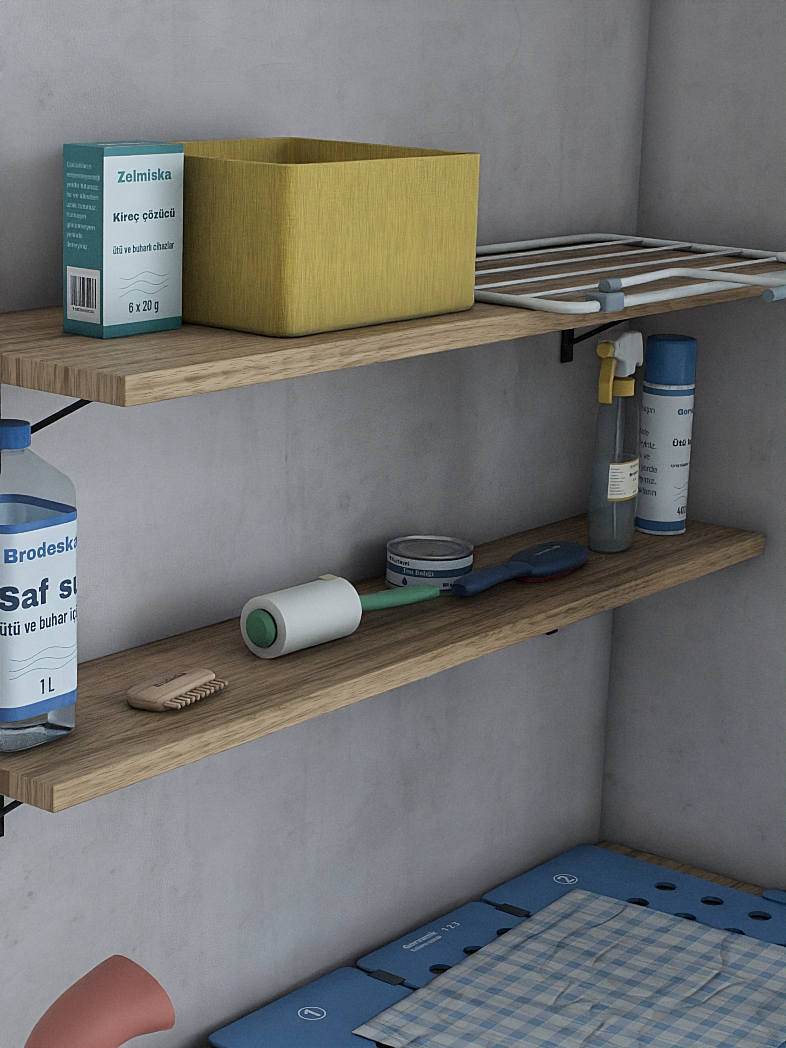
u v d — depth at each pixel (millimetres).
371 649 1932
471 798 2394
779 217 2348
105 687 1802
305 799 2154
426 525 2236
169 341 1610
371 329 1701
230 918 2092
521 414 2340
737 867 2520
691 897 2430
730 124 2366
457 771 2362
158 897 2002
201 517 1958
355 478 2128
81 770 1610
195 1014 2075
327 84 1992
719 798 2520
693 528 2420
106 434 1843
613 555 2290
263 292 1639
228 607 2009
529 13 2224
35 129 1721
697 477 2466
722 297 2091
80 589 1851
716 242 2400
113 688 1800
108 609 1882
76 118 1753
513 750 2446
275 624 1941
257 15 1901
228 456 1973
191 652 1905
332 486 2101
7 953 1857
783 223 2347
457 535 2284
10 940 1857
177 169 1638
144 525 1900
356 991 2172
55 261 1762
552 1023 2116
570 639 2502
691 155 2401
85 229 1599
